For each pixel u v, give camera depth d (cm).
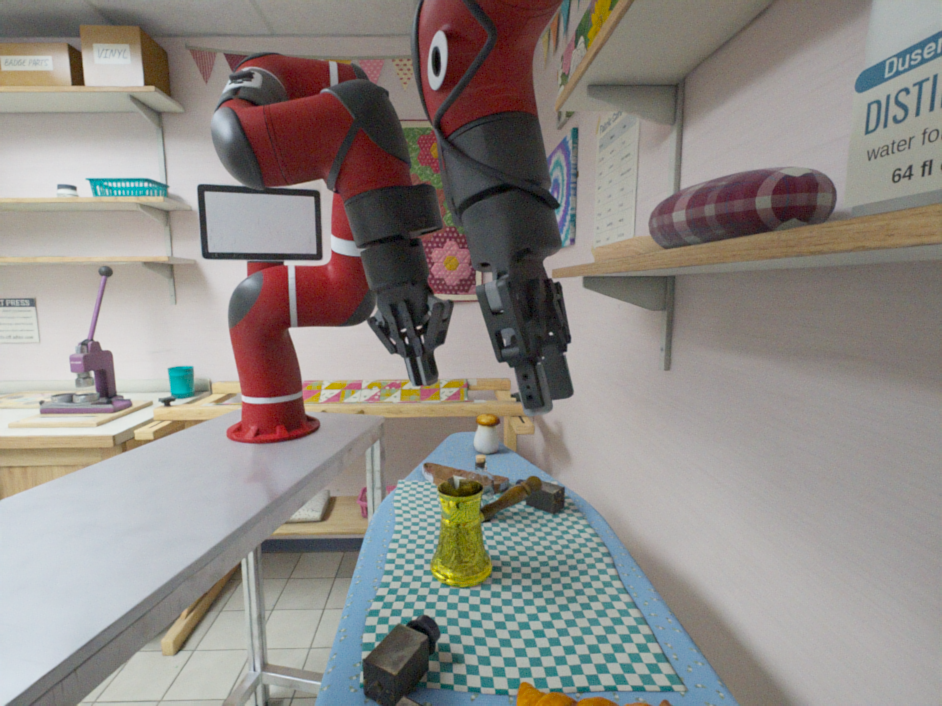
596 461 132.6
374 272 52.9
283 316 96.6
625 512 112.2
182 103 200.7
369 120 49.6
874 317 47.6
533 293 35.8
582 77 80.6
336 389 200.6
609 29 65.5
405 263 52.3
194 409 160.4
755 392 65.6
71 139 201.8
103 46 177.0
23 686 39.4
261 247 103.6
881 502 47.0
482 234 36.0
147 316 211.7
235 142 48.3
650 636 48.3
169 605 54.1
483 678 43.2
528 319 36.2
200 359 214.5
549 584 57.0
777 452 61.5
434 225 52.8
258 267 103.0
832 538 53.0
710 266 48.5
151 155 203.1
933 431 42.0
